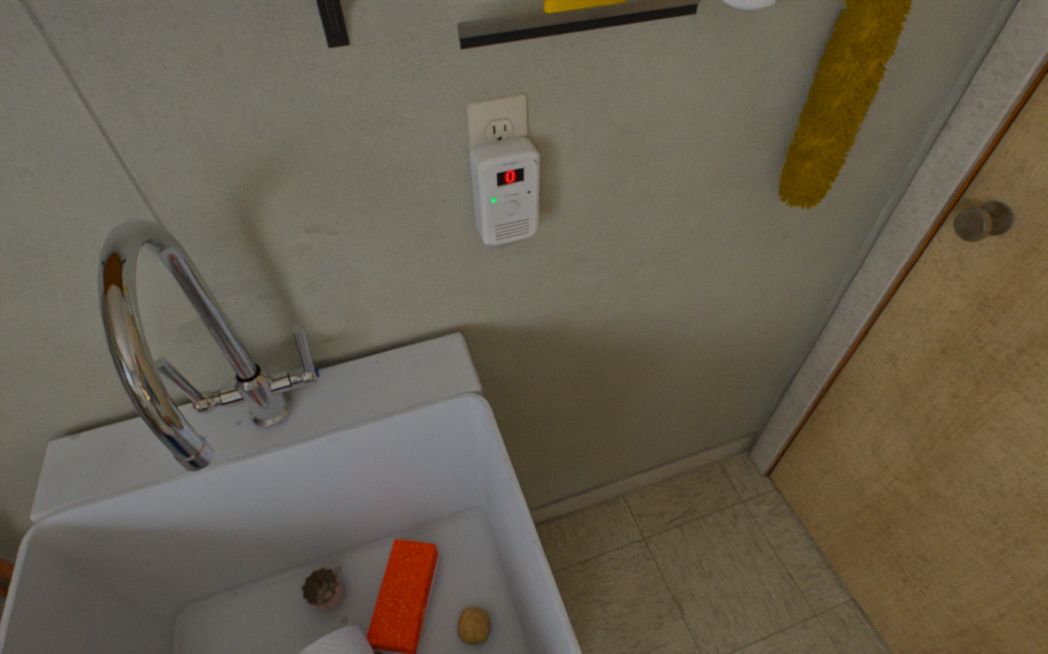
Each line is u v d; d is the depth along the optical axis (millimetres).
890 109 831
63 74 465
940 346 976
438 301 799
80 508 653
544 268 824
